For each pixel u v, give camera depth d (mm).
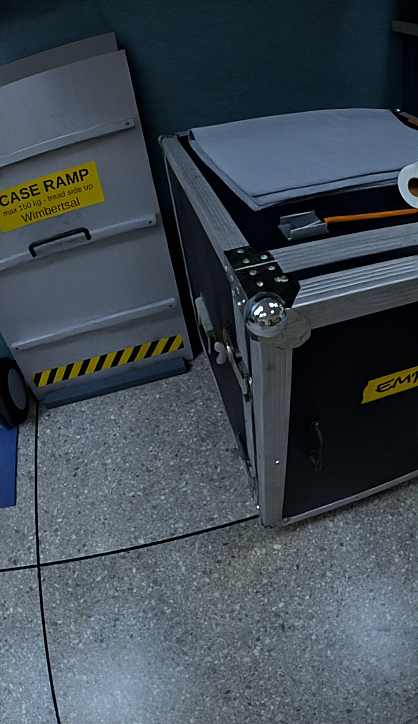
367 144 620
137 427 1111
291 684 632
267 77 828
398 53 806
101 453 1068
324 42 775
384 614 696
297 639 697
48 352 1118
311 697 605
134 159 857
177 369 1199
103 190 886
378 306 400
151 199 925
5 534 927
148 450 1057
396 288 387
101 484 1004
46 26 632
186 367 1236
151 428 1103
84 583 830
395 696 566
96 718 609
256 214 502
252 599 770
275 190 512
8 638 738
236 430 852
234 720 593
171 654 706
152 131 875
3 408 1039
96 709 624
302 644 687
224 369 778
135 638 736
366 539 818
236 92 845
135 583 822
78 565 861
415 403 572
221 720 596
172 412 1131
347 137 649
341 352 440
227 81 821
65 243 925
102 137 810
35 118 746
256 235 468
